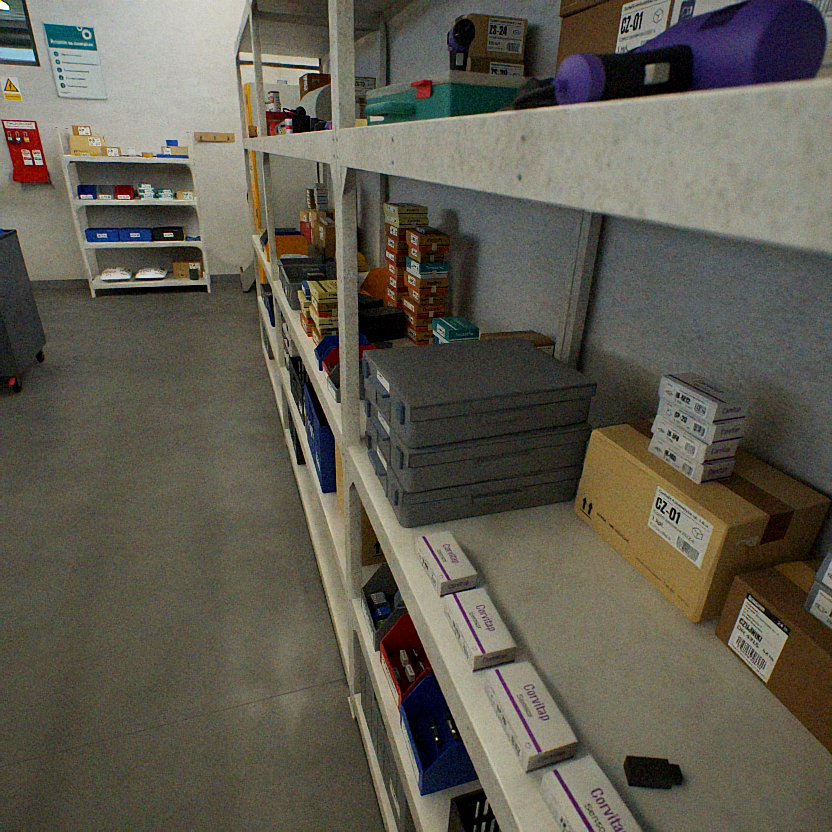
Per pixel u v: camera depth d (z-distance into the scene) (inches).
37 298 228.90
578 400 39.02
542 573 35.12
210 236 255.25
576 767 22.80
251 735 62.77
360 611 55.65
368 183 121.58
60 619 76.99
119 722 63.67
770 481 32.53
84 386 149.40
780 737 25.62
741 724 26.15
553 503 42.20
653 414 45.44
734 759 24.61
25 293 152.68
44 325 196.50
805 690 25.82
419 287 71.60
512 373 39.93
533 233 59.76
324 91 107.22
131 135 229.61
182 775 58.57
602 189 12.88
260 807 55.99
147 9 214.28
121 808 55.50
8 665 70.05
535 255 59.87
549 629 31.00
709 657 29.61
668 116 10.80
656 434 34.70
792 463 34.33
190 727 63.40
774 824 22.24
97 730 62.73
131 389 148.59
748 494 31.17
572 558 36.52
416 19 84.51
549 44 53.22
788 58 14.97
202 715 64.76
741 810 22.68
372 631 50.56
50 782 57.52
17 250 150.52
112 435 125.22
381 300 82.02
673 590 32.59
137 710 65.08
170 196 230.05
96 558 88.40
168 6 215.89
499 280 68.41
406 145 25.40
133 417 133.66
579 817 21.09
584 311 51.05
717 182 9.91
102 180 233.01
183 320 207.31
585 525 39.82
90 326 197.13
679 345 41.96
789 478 32.91
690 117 10.31
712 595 30.78
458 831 32.30
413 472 36.25
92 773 58.47
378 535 40.85
